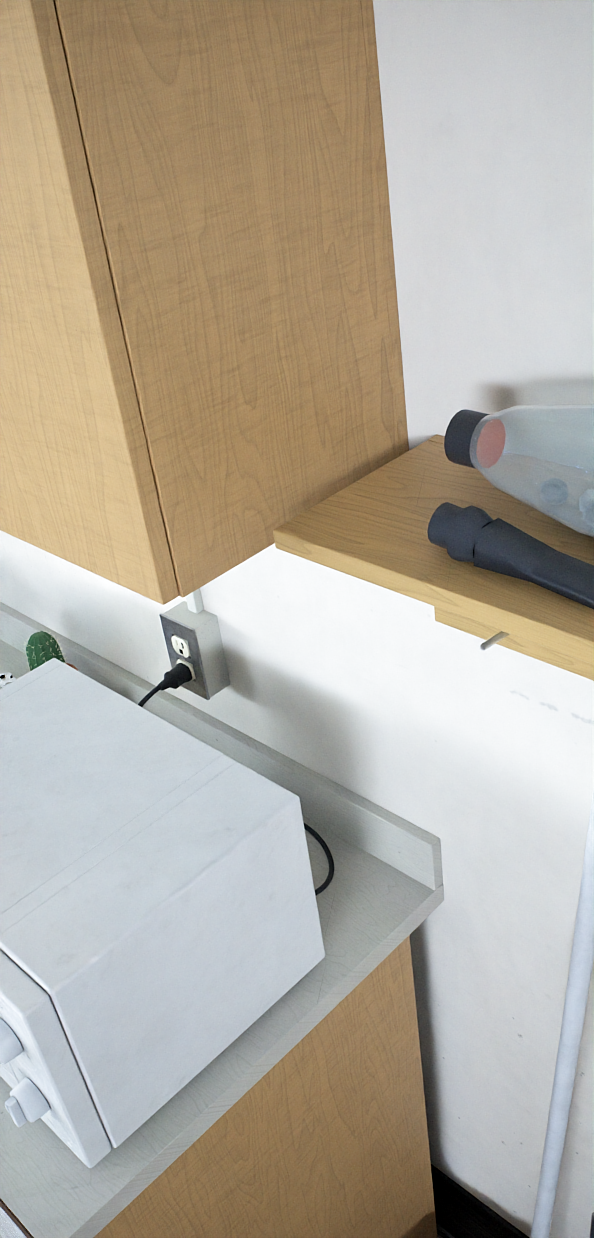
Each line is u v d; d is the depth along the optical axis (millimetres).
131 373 767
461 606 753
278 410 883
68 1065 982
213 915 1070
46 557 1716
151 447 798
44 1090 1014
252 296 824
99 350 750
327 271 874
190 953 1062
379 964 1294
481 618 744
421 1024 1568
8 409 889
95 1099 1026
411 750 1258
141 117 704
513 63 762
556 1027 1319
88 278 718
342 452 957
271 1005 1199
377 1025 1340
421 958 1475
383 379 967
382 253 916
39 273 758
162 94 709
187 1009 1087
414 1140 1541
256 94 766
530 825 1167
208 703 1560
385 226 907
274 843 1107
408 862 1346
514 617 721
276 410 881
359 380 944
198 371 808
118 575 889
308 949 1218
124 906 1012
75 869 1062
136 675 1685
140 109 701
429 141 845
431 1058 1598
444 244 884
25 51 650
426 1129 1560
